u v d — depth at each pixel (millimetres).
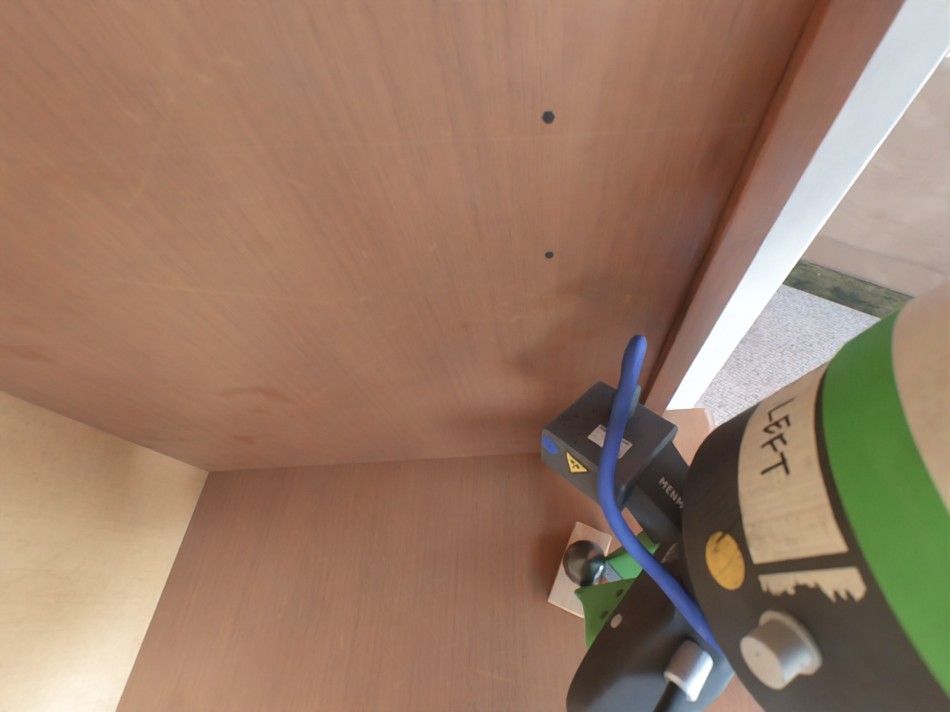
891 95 144
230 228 134
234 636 281
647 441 156
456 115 108
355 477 340
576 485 163
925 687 60
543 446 164
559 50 97
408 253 148
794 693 83
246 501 329
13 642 212
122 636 266
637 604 153
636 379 135
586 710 132
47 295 155
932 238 1140
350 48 94
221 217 130
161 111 103
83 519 247
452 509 326
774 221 139
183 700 262
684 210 139
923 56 134
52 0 84
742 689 266
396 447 319
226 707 260
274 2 86
